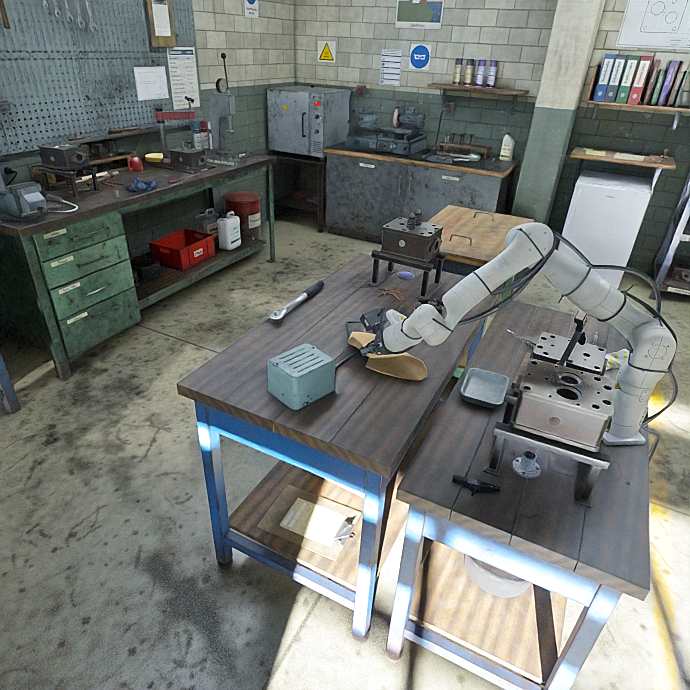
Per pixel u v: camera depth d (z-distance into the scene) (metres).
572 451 1.171
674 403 2.941
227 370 1.536
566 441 1.174
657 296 1.261
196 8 3.907
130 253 3.982
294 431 1.321
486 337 1.896
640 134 4.141
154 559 1.938
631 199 3.880
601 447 1.396
